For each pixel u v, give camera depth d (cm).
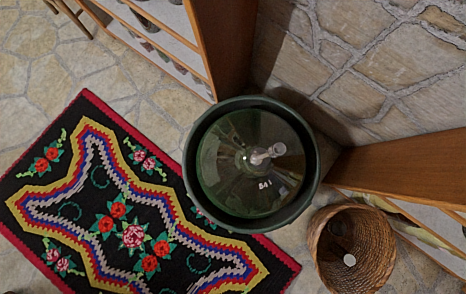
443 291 108.5
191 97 122.9
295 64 80.6
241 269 110.2
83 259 111.7
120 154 118.5
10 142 120.7
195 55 77.7
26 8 131.2
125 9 80.3
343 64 65.5
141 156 118.2
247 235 112.3
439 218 69.1
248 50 84.1
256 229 79.5
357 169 90.0
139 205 114.8
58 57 127.0
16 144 120.6
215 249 111.6
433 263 110.2
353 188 83.0
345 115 89.5
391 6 43.1
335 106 88.4
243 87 119.3
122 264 111.0
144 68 125.4
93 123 120.9
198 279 109.7
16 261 112.6
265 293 108.6
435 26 41.4
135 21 79.6
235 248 111.6
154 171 117.1
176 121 121.2
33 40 128.5
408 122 68.8
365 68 60.9
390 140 82.1
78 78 125.2
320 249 111.1
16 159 119.4
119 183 116.5
